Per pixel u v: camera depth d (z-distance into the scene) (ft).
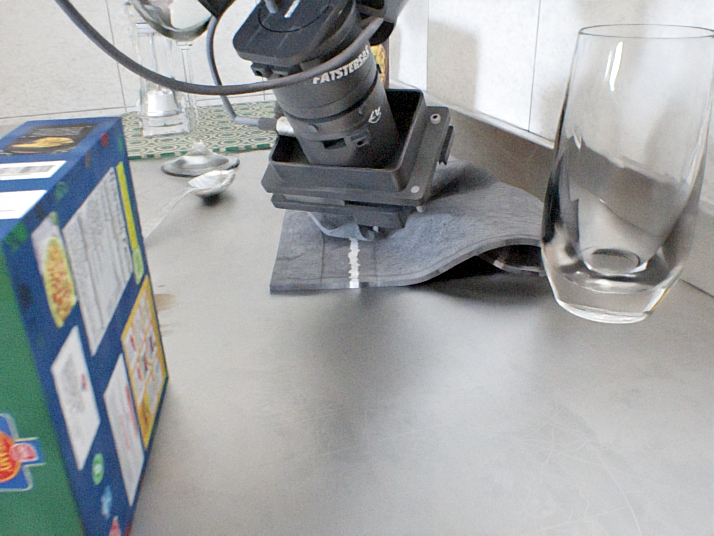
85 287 0.666
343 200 1.294
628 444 0.883
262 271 1.396
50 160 0.673
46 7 2.706
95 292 0.697
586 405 0.961
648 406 0.956
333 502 0.801
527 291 1.288
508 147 1.821
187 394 1.007
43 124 0.824
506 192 1.603
